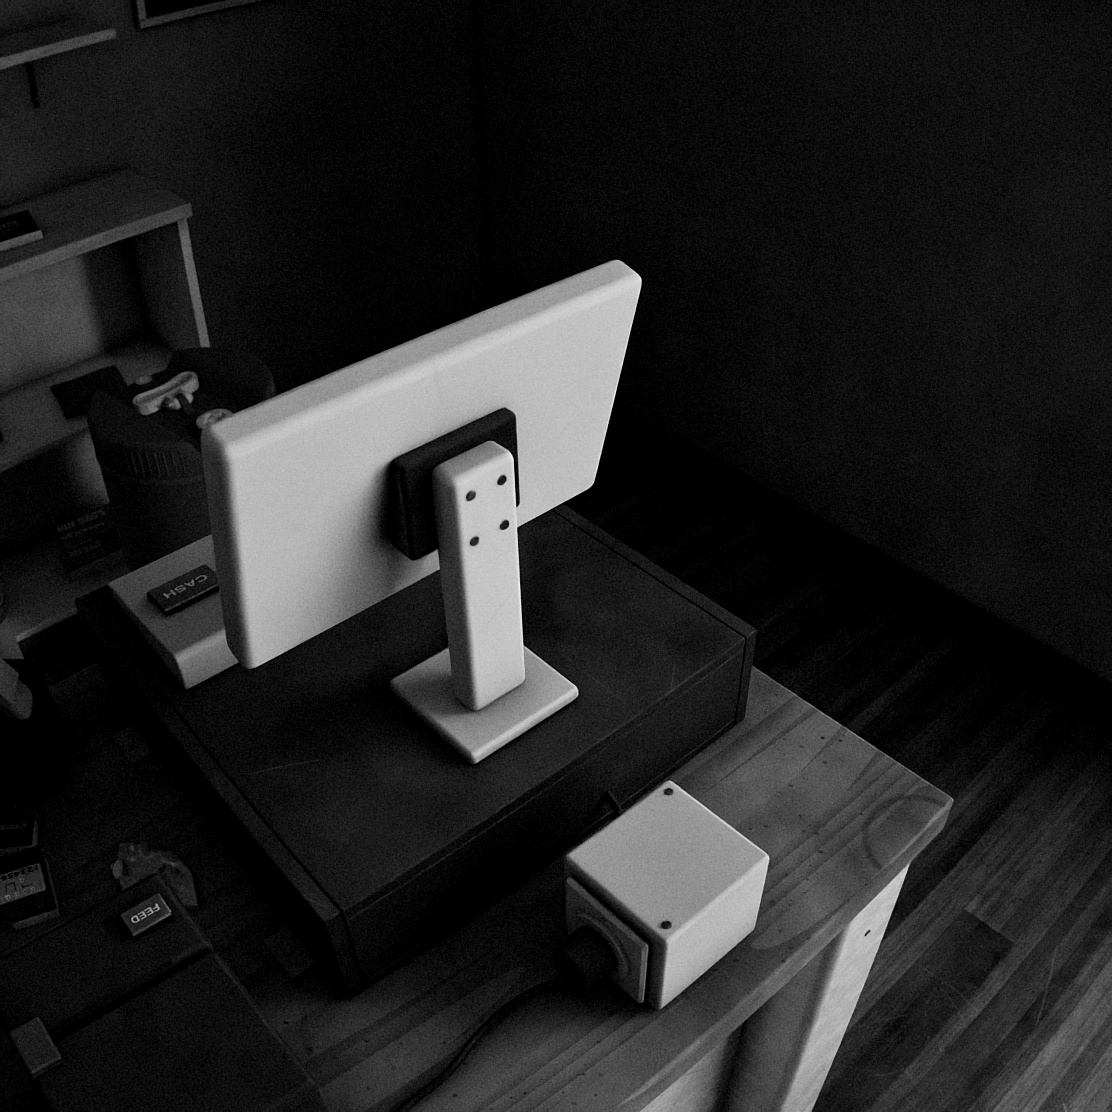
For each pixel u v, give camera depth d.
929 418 2.202
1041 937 1.690
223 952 0.732
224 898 0.772
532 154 2.834
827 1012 0.938
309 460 0.612
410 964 0.729
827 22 1.998
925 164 1.969
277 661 0.838
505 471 0.687
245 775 0.743
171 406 1.951
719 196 2.404
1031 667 2.217
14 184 2.161
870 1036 1.569
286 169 2.609
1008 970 1.643
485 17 2.750
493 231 3.101
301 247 2.736
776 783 0.859
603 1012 0.695
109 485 1.928
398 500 0.678
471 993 0.709
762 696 0.939
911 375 2.195
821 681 2.235
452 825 0.708
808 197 2.216
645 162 2.535
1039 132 1.760
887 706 2.167
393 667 0.832
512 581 0.737
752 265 2.413
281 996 0.704
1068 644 2.128
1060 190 1.775
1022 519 2.111
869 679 2.233
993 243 1.925
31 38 1.939
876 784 0.852
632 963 0.669
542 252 2.969
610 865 0.691
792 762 0.876
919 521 2.328
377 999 0.705
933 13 1.818
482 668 0.756
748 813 0.835
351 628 0.869
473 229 3.091
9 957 0.595
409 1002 0.703
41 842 0.806
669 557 2.582
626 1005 0.699
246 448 0.573
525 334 0.677
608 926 0.672
